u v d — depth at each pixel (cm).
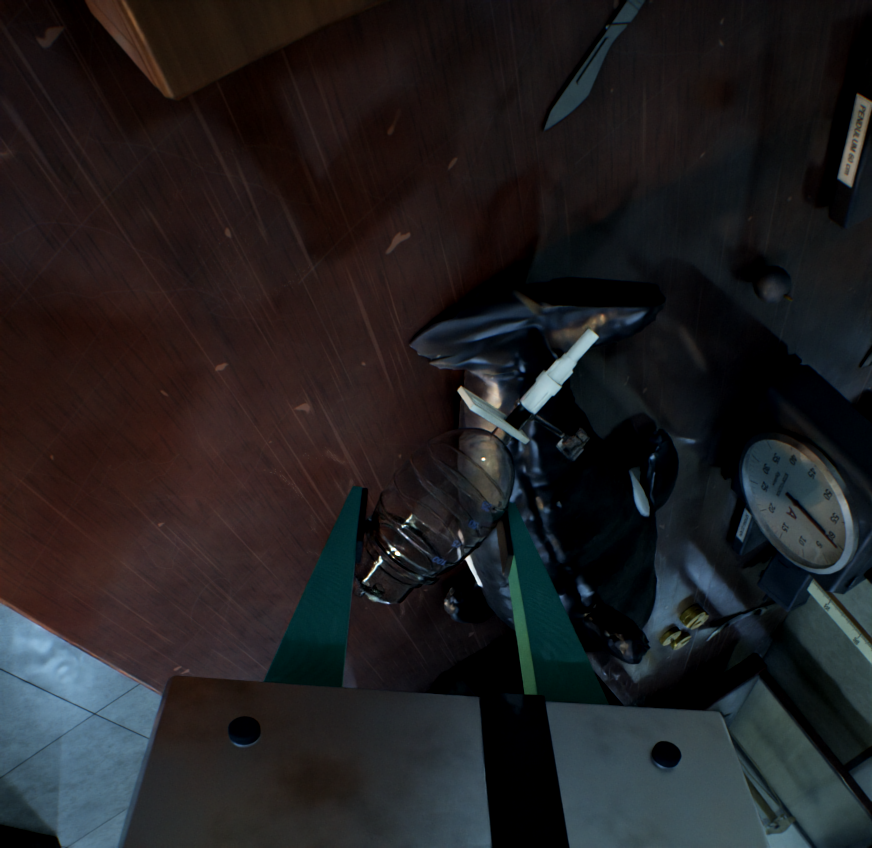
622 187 33.9
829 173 40.4
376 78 23.6
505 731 14.9
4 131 18.4
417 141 26.7
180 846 11.9
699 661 127.3
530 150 29.6
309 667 18.9
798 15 29.2
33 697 173.6
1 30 15.9
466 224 31.3
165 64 11.9
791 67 31.9
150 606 40.4
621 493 45.2
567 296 33.5
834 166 40.1
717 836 13.9
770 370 57.1
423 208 29.5
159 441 31.9
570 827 13.5
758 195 39.2
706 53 29.2
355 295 31.4
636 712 16.0
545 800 13.8
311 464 38.6
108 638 40.5
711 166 35.5
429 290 33.4
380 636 58.1
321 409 35.9
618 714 15.9
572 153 30.8
